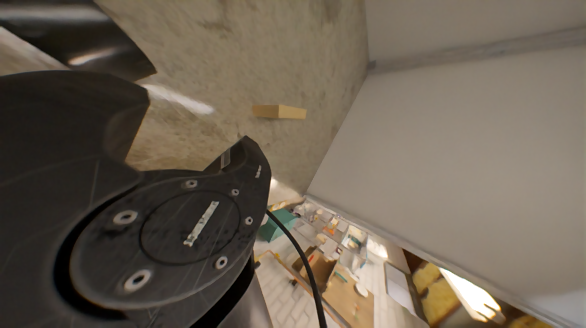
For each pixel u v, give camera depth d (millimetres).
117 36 93
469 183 405
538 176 338
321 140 587
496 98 385
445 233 429
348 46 404
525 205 346
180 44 163
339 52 387
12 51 104
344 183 639
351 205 613
